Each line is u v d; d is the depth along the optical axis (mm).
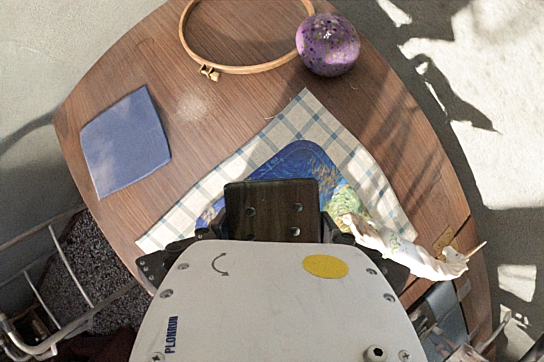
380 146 230
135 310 967
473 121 205
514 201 188
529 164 139
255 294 63
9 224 370
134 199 216
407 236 236
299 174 222
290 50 219
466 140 238
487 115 176
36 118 308
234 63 216
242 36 215
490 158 207
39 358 228
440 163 236
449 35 155
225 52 215
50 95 310
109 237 215
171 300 58
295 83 221
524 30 61
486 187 241
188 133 217
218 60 215
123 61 206
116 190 212
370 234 159
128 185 214
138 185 215
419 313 239
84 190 210
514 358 215
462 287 250
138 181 215
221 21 212
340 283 72
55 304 917
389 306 59
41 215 575
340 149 226
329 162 223
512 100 127
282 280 72
